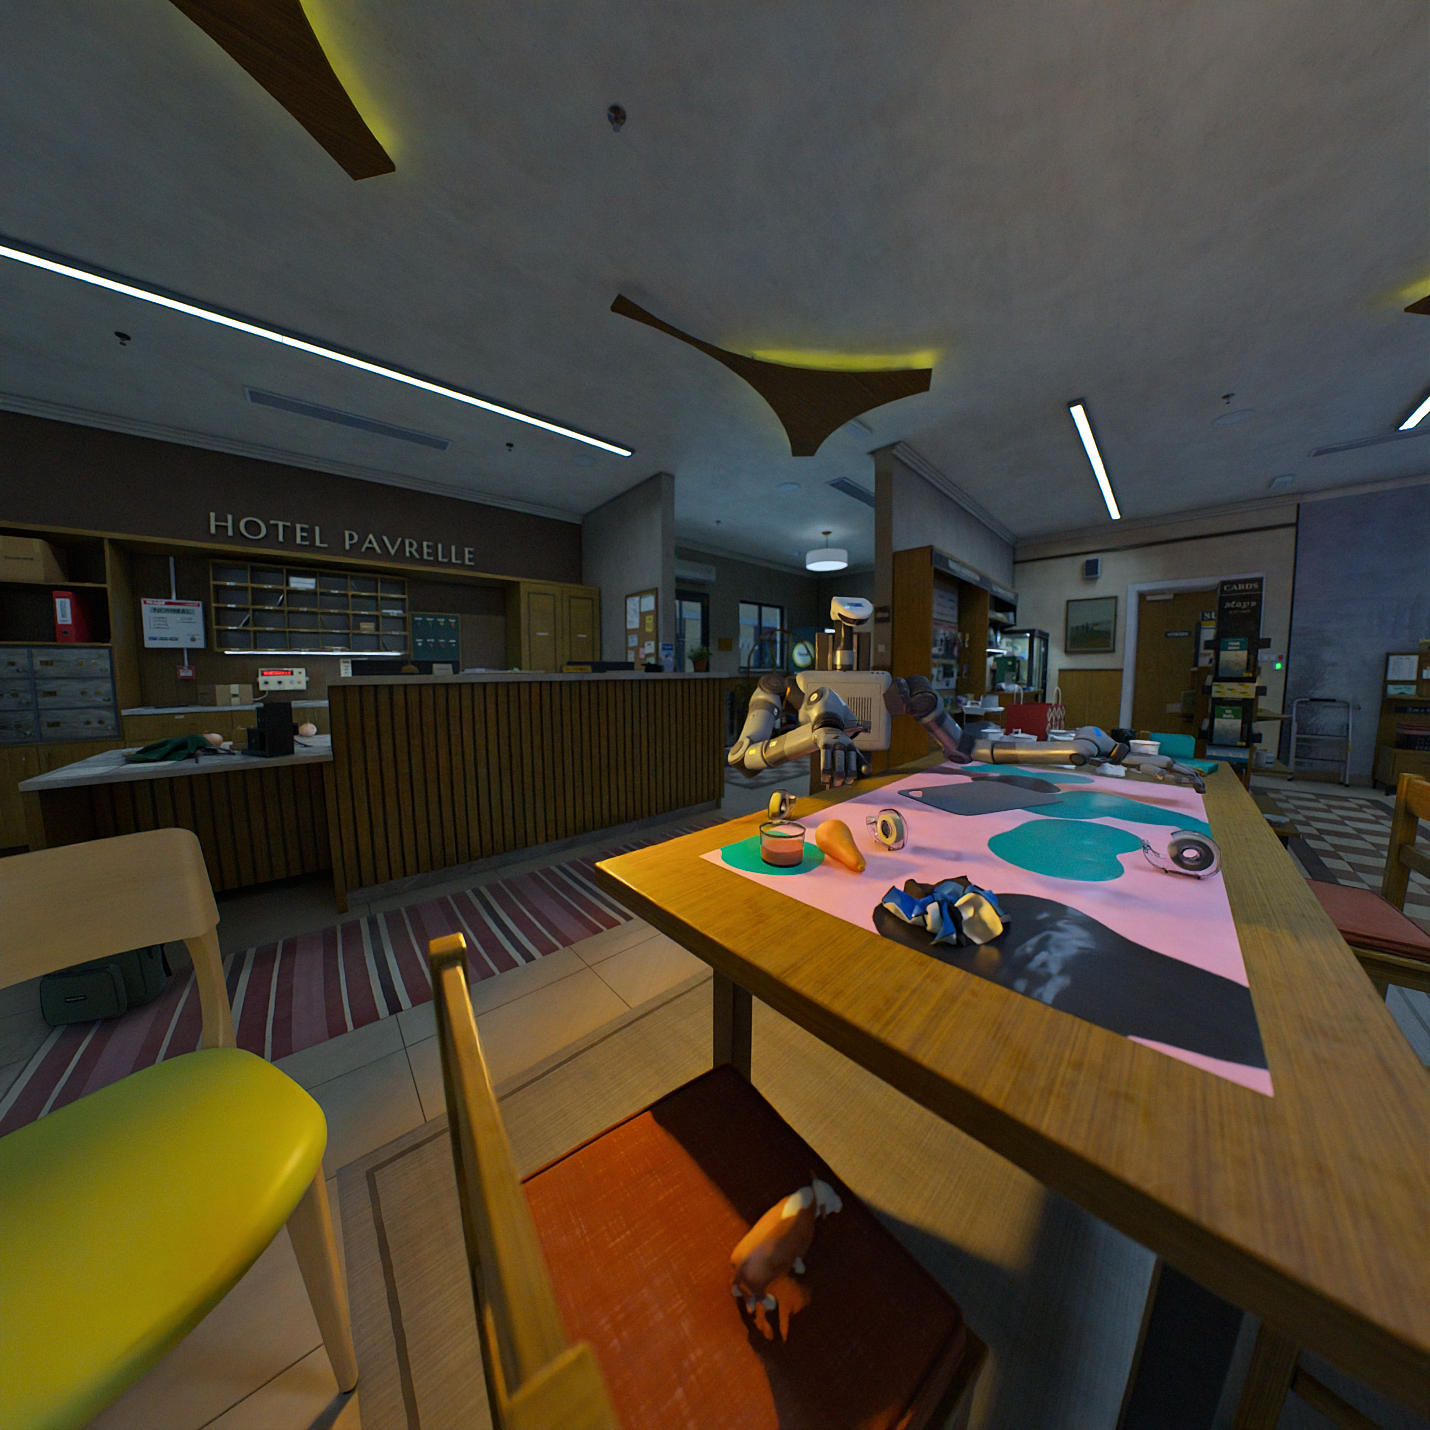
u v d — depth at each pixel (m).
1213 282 1.818
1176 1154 0.277
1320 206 1.453
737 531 5.743
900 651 3.521
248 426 2.936
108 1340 0.345
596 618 4.864
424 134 1.317
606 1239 0.439
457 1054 0.316
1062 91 1.199
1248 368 2.348
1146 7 1.004
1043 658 5.704
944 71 1.171
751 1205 0.475
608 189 1.527
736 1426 0.310
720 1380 0.336
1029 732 1.833
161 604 2.894
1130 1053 0.362
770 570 7.424
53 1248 0.400
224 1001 0.730
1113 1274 0.705
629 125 1.323
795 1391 0.330
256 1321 0.644
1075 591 5.472
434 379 2.575
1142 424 2.992
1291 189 1.407
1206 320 2.033
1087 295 1.943
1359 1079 0.317
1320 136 1.242
